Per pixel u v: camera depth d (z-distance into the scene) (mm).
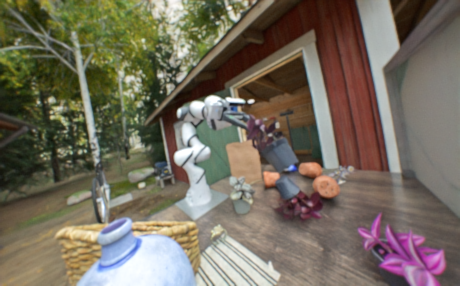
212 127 636
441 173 438
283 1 1020
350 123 1005
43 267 1428
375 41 827
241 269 374
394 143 828
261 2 905
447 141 386
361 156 971
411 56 491
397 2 1842
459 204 375
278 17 1259
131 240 145
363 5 840
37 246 1849
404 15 1991
